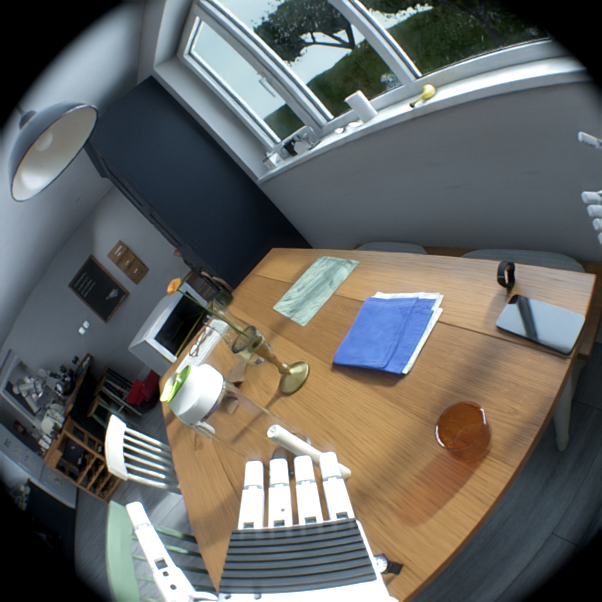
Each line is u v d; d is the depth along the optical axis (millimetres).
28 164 531
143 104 1588
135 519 167
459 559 752
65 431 2295
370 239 1695
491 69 645
